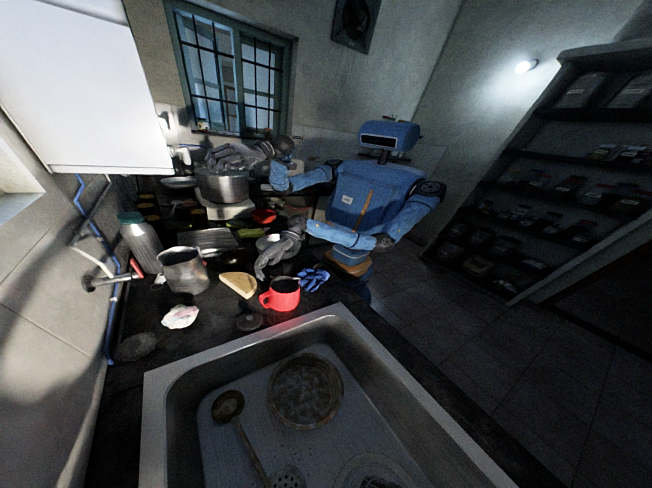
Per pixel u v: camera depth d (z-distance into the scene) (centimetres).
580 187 151.7
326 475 42.1
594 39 132.1
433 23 179.6
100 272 48.3
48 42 30.5
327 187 189.6
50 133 36.4
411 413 43.9
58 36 30.5
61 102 34.7
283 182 80.3
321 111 186.3
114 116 38.6
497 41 167.8
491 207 199.1
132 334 46.3
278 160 60.8
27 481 21.1
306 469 42.5
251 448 42.5
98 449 30.3
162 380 39.0
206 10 124.5
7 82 31.1
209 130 166.0
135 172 45.9
